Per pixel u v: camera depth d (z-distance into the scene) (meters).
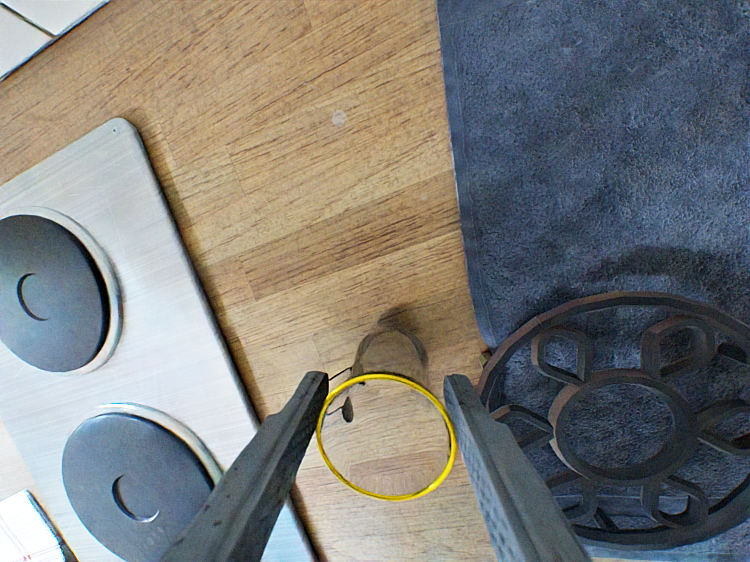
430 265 0.169
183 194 0.188
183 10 0.166
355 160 0.165
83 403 0.227
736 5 0.122
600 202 0.144
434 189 0.161
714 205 0.136
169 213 0.187
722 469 0.157
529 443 0.155
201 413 0.207
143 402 0.215
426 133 0.156
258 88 0.167
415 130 0.157
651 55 0.130
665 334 0.133
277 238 0.182
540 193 0.148
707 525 0.143
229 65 0.168
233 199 0.182
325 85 0.161
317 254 0.179
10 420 0.246
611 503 0.171
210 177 0.182
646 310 0.149
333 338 0.188
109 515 0.232
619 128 0.137
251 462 0.070
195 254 0.194
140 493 0.224
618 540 0.154
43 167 0.193
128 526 0.231
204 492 0.209
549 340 0.159
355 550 0.217
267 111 0.169
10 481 0.275
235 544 0.051
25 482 0.271
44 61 0.188
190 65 0.172
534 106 0.142
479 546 0.197
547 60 0.137
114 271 0.198
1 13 0.159
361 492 0.102
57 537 0.276
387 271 0.174
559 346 0.160
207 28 0.166
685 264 0.143
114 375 0.215
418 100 0.154
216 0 0.162
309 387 0.108
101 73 0.182
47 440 0.242
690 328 0.133
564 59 0.136
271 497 0.066
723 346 0.144
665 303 0.130
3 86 0.197
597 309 0.137
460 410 0.091
